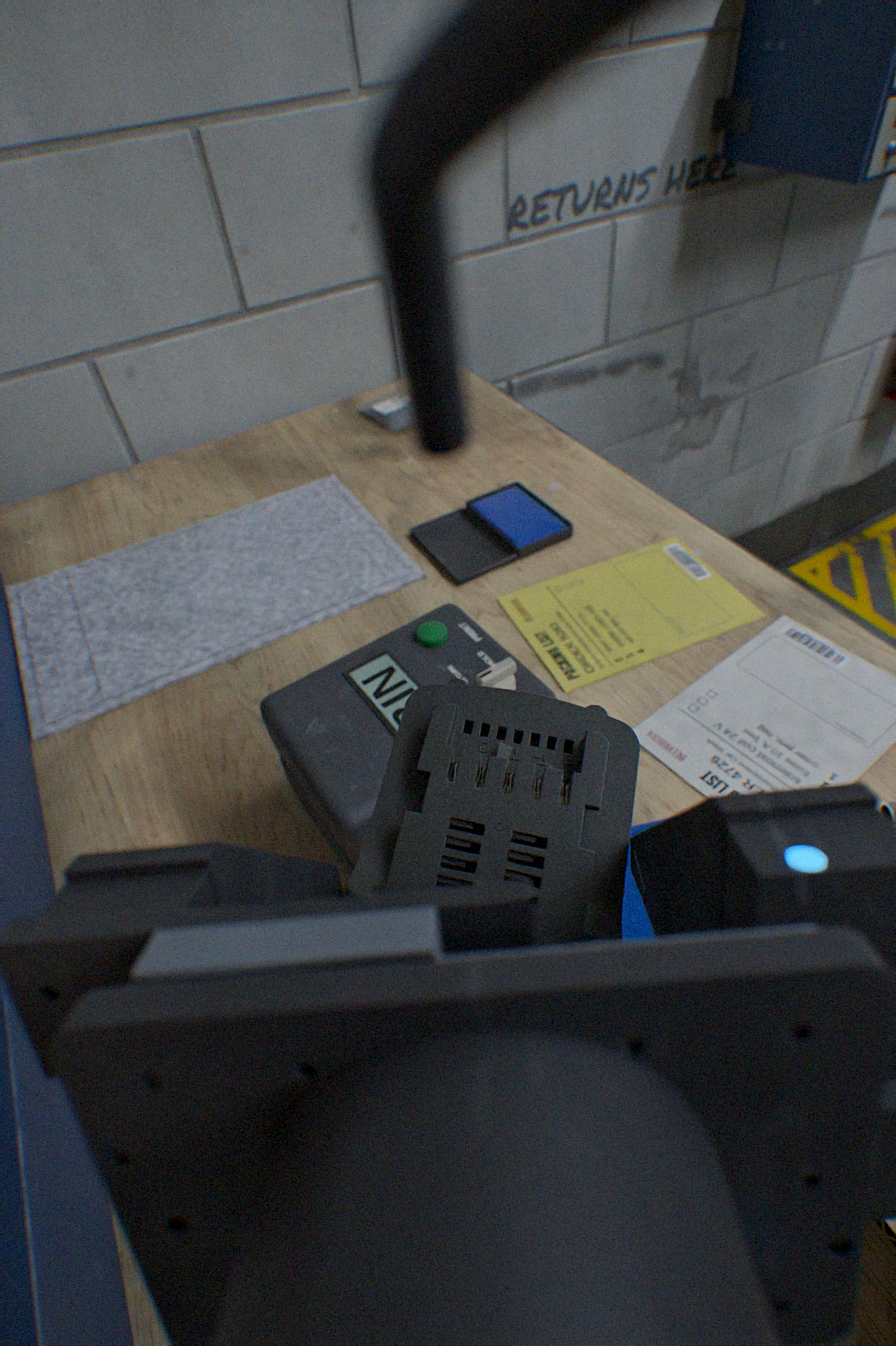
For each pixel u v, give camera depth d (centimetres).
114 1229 36.5
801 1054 8.5
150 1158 9.2
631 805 20.9
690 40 100.1
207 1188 9.4
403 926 9.4
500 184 98.4
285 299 93.2
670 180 111.4
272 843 52.1
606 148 103.0
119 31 70.3
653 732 56.3
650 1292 6.2
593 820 20.7
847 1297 10.1
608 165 104.8
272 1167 8.3
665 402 140.9
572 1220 6.5
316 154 85.1
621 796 21.0
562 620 66.3
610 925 18.9
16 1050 35.1
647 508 78.3
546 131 97.2
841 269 144.1
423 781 21.4
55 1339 28.0
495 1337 5.6
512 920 9.8
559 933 18.5
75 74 70.5
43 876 49.2
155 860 11.9
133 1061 8.6
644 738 56.0
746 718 56.6
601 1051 8.5
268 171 83.6
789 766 53.2
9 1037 35.2
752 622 64.5
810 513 196.3
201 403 95.7
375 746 43.8
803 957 8.2
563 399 127.2
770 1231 9.6
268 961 9.1
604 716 22.4
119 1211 9.5
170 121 76.7
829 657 60.5
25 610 73.1
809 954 8.2
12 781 51.8
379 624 68.1
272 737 48.3
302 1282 6.5
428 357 5.2
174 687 64.2
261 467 91.0
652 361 132.6
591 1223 6.5
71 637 69.6
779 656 61.1
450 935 9.9
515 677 47.0
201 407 96.1
